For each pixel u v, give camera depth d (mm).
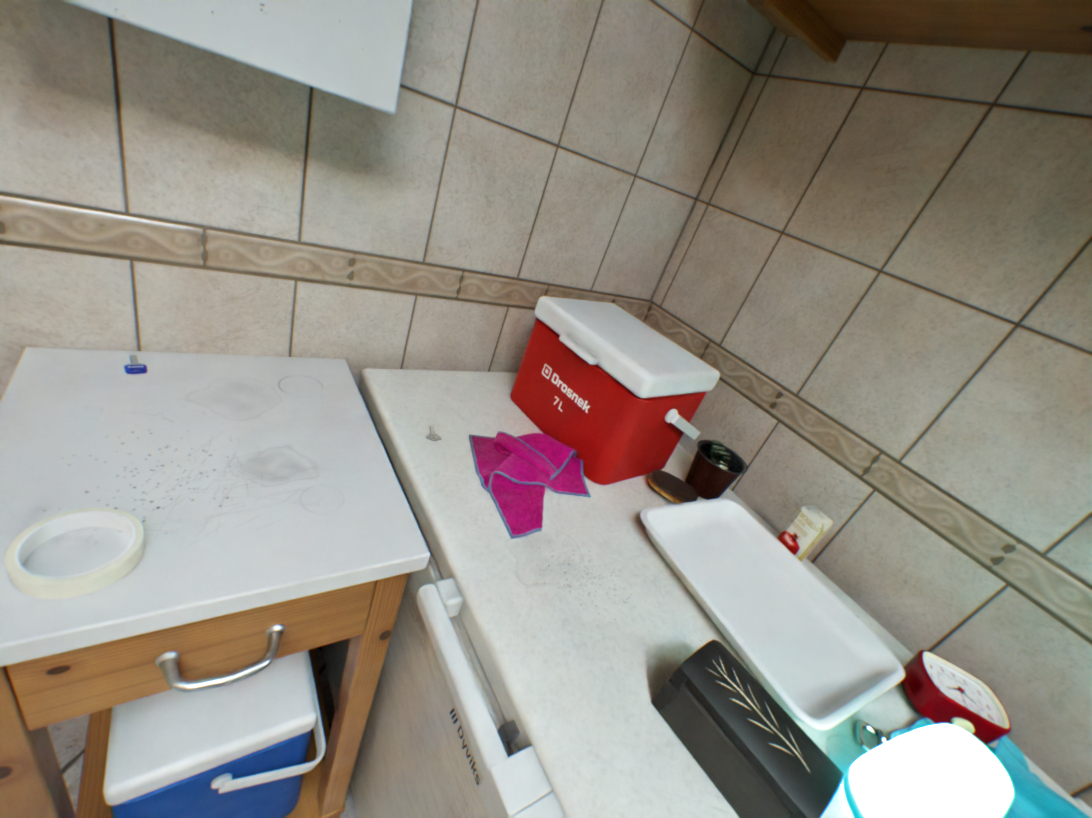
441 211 842
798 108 933
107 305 681
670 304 1193
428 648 663
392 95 598
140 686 486
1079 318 641
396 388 875
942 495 763
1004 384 702
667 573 694
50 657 415
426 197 816
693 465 903
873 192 833
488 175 847
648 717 499
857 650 678
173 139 617
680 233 1172
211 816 763
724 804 451
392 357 960
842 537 883
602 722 479
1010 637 702
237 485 577
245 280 750
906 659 706
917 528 791
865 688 600
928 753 430
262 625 525
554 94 825
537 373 904
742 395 1042
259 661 503
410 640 720
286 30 516
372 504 621
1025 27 622
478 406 916
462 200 850
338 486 628
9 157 556
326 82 558
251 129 650
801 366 937
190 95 602
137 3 455
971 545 736
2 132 543
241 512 547
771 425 989
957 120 740
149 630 437
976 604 732
